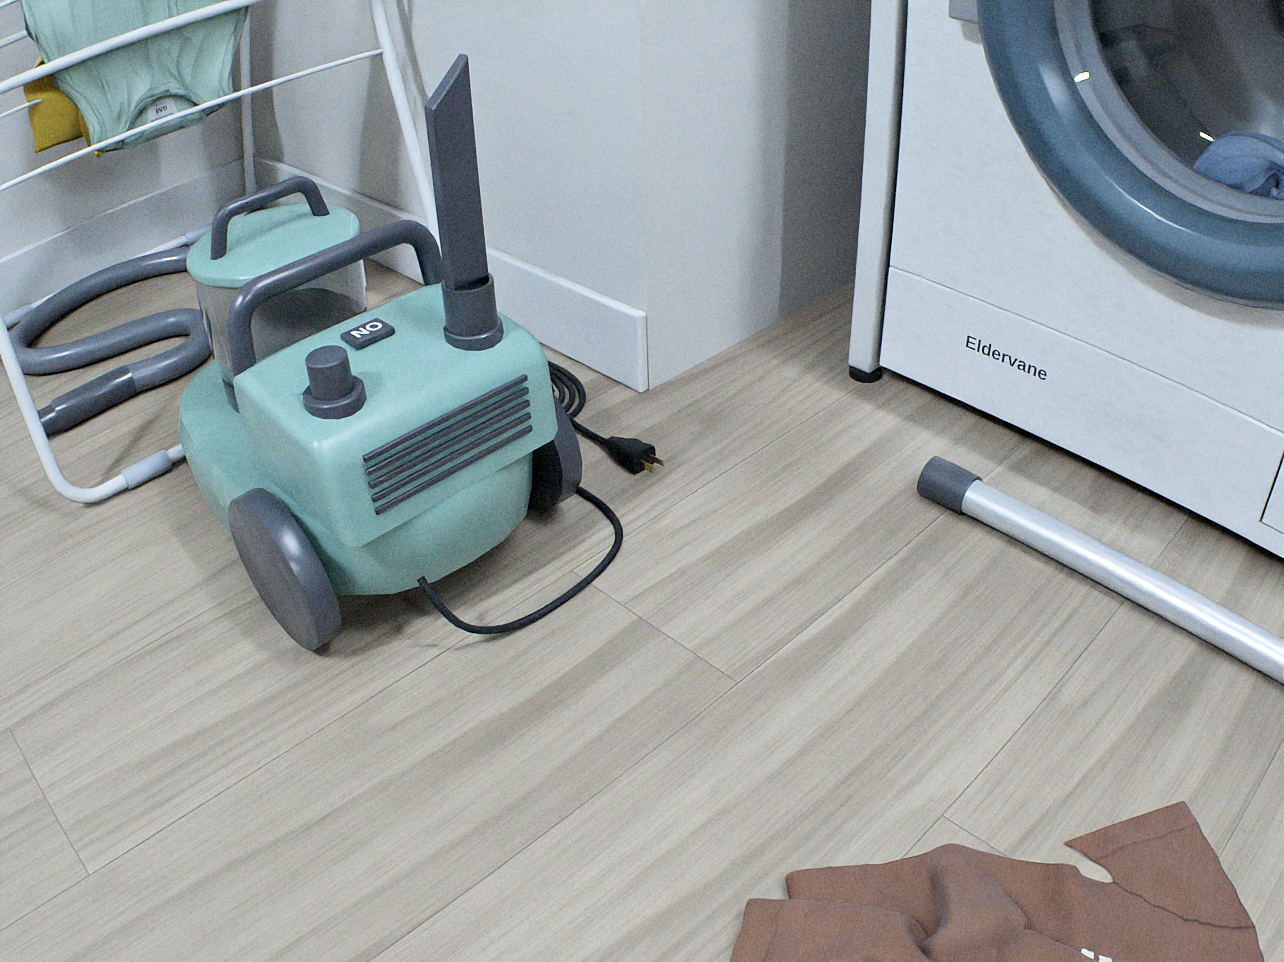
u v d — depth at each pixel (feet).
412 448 2.356
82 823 2.172
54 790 2.243
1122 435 2.962
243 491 2.550
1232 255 2.321
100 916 1.972
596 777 2.320
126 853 2.116
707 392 3.567
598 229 3.388
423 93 3.731
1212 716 2.359
